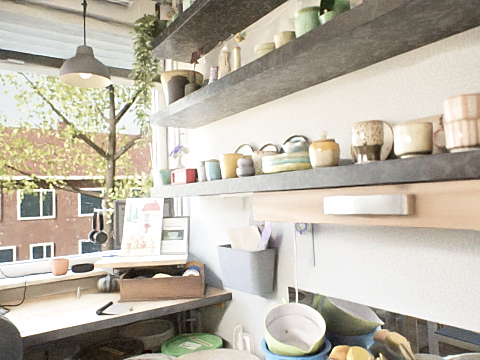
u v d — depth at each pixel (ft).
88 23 6.890
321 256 4.408
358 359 3.505
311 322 4.299
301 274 4.675
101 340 6.697
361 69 3.951
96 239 6.546
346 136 4.111
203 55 6.586
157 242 6.481
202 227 6.677
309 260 4.564
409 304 3.522
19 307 5.556
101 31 7.089
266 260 4.881
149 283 5.647
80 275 6.255
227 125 6.020
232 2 4.845
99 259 6.944
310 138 4.548
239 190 4.252
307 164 3.641
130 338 6.137
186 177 5.367
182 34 5.718
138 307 5.286
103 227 6.653
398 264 3.613
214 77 5.124
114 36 7.171
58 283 6.373
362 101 3.942
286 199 3.692
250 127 5.525
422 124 2.625
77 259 6.733
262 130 5.297
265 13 5.172
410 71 3.510
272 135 5.121
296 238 4.746
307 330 4.342
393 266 3.655
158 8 7.565
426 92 3.387
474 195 2.311
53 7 6.592
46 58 6.482
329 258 4.309
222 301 5.813
